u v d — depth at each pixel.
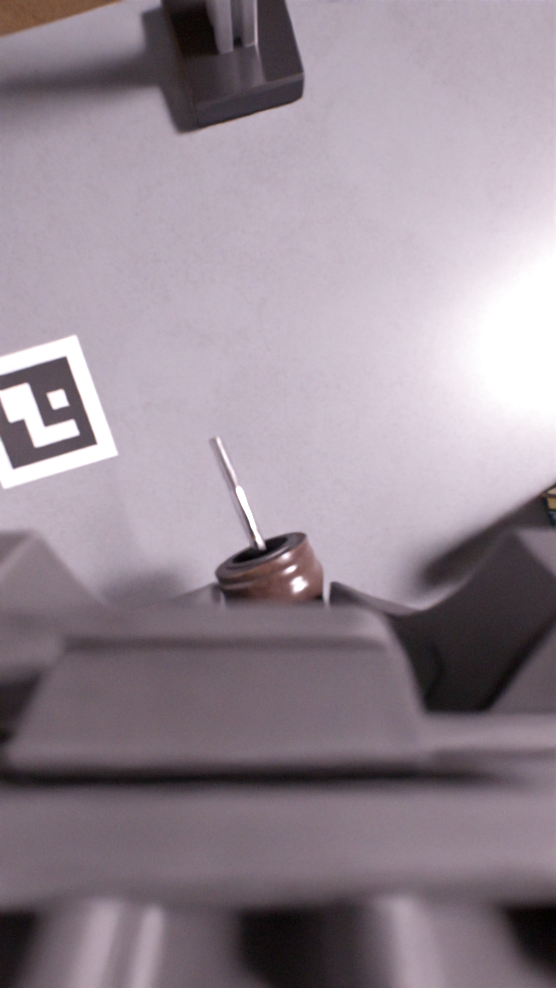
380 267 0.193
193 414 0.197
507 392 0.205
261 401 0.198
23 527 0.200
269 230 0.188
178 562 0.207
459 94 0.184
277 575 0.119
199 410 0.197
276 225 0.188
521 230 0.194
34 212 0.181
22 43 0.172
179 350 0.193
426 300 0.196
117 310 0.189
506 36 0.182
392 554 0.213
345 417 0.202
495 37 0.182
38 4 0.603
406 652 0.069
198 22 0.164
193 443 0.199
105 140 0.179
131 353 0.192
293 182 0.185
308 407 0.200
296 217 0.188
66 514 0.201
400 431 0.204
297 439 0.202
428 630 0.062
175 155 0.181
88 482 0.199
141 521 0.203
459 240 0.193
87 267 0.186
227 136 0.181
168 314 0.190
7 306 0.186
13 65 0.173
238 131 0.181
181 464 0.200
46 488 0.198
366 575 0.214
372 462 0.206
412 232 0.191
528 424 0.207
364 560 0.213
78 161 0.179
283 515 0.207
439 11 0.179
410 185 0.188
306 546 0.130
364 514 0.209
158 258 0.187
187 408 0.197
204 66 0.166
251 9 0.153
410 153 0.186
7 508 0.199
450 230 0.192
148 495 0.202
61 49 0.173
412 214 0.190
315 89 0.181
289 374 0.197
